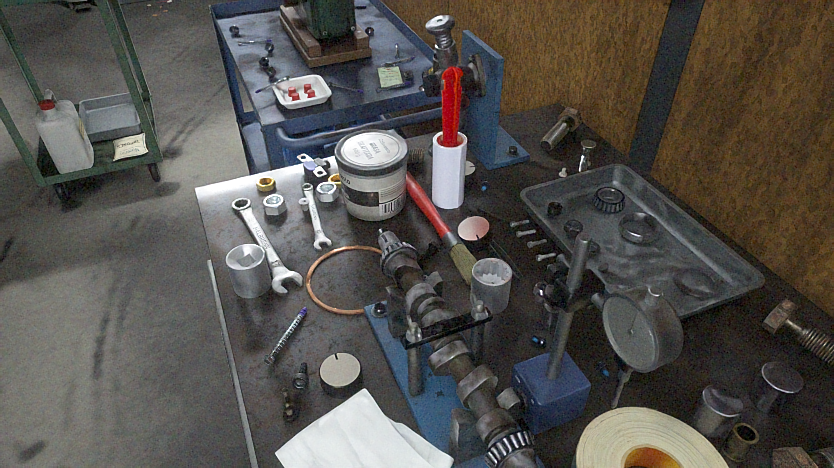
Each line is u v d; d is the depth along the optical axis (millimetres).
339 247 794
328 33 1372
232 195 886
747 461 560
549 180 901
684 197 853
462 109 839
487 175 913
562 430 585
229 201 875
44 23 3754
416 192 851
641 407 567
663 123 854
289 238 810
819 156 654
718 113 761
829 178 650
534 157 948
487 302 687
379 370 642
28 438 1586
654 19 819
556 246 788
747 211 759
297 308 712
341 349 665
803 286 714
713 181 797
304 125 1191
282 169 935
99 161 2347
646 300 400
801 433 581
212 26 3696
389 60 1443
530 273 751
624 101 917
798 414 596
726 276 737
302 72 1401
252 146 1787
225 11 1673
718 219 806
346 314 704
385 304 699
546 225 776
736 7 699
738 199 767
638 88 882
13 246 2166
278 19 1650
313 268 760
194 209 2312
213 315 1896
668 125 845
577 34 981
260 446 578
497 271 705
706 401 529
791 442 574
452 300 718
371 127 1167
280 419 600
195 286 1995
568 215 835
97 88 3089
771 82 683
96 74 3211
